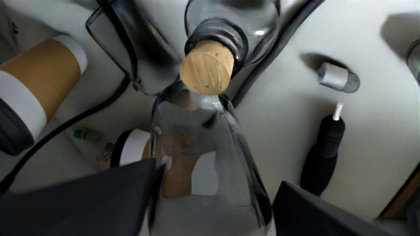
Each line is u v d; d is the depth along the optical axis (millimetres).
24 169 286
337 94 175
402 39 131
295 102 191
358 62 152
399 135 184
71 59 189
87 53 210
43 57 167
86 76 233
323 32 146
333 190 262
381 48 140
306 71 169
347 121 190
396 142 190
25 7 187
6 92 136
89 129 305
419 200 226
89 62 218
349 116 186
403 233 270
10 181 202
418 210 224
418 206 225
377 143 197
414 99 157
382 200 254
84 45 204
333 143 178
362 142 201
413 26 123
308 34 150
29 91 150
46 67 165
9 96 136
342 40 145
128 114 259
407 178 218
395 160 205
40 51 168
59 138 347
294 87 182
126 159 225
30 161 296
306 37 151
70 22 189
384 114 174
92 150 346
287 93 187
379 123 182
